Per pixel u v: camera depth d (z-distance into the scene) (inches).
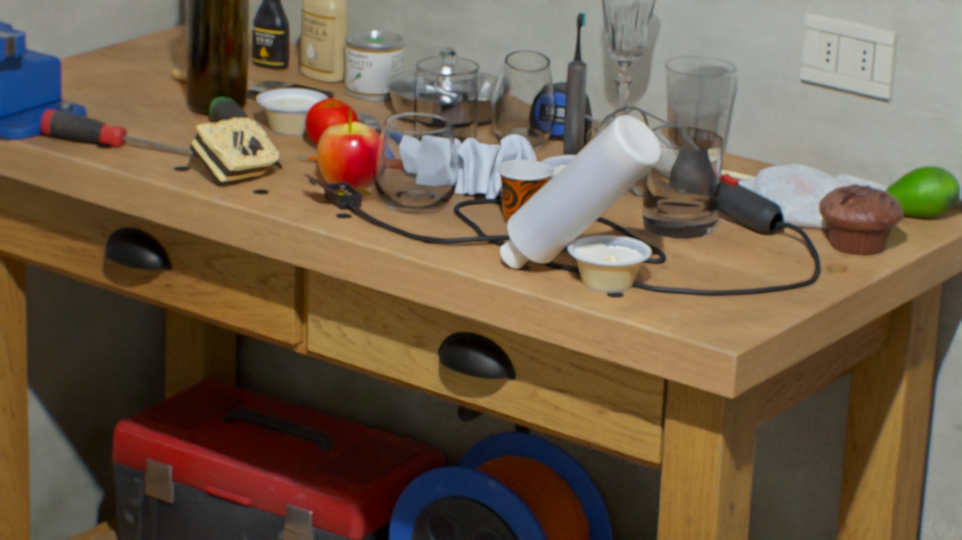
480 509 130.76
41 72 131.06
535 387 116.77
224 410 144.93
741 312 111.65
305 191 123.48
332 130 123.15
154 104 134.74
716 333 109.38
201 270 126.69
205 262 126.40
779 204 122.90
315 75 139.45
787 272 116.25
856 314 115.22
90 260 130.89
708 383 108.61
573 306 111.65
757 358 108.98
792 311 112.00
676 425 112.33
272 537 139.26
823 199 118.85
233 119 125.04
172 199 123.46
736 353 107.59
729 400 110.88
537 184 119.35
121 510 144.60
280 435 142.40
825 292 114.20
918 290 119.60
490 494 130.59
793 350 111.34
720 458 111.50
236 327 127.10
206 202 122.26
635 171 110.46
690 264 116.68
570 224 112.48
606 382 114.44
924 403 126.32
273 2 140.06
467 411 132.11
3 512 140.14
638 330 109.96
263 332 125.39
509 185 119.49
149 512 143.24
